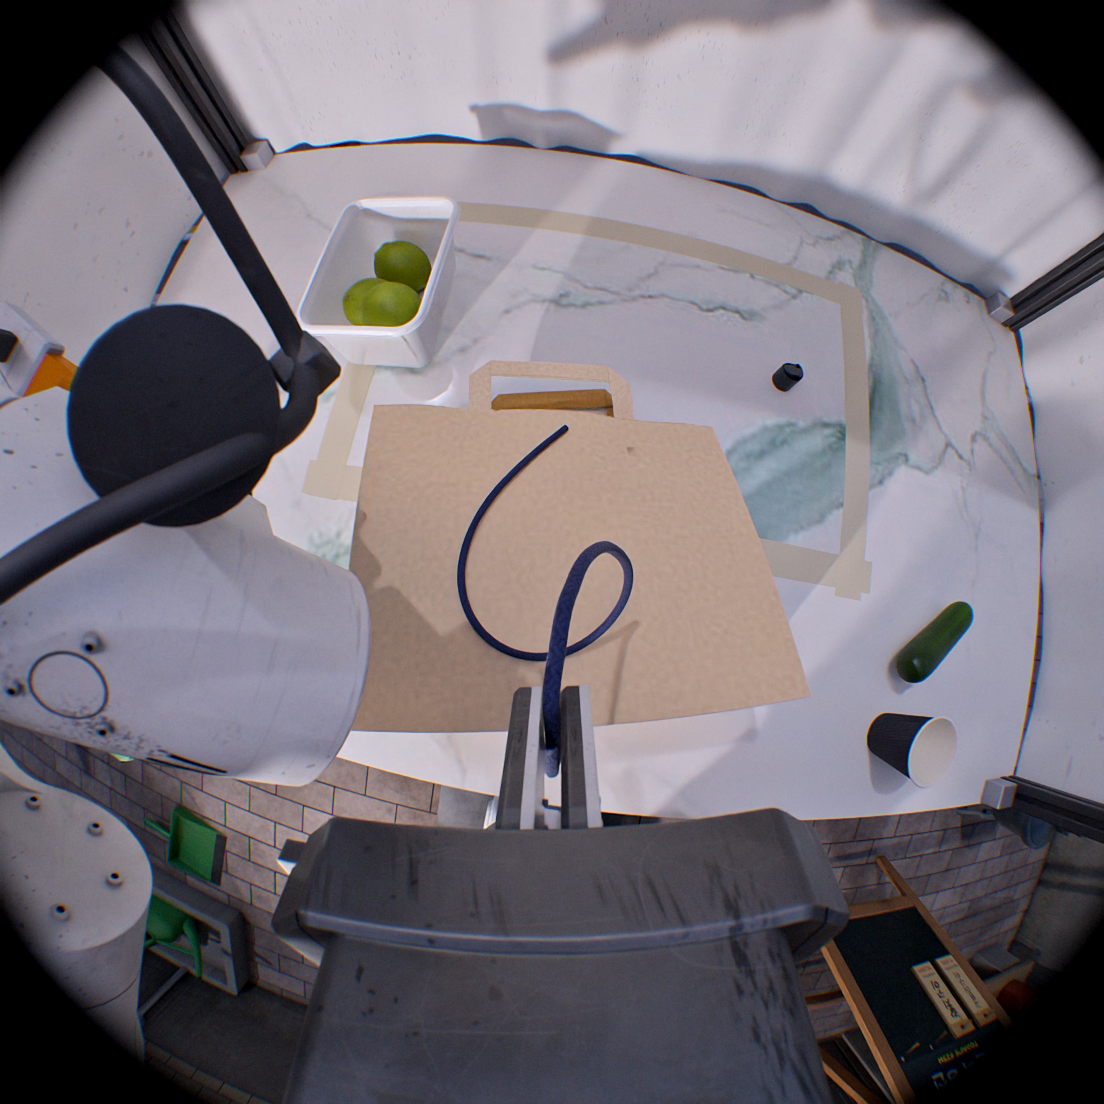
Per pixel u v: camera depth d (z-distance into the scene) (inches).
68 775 41.83
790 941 2.35
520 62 15.20
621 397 16.51
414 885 2.53
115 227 14.16
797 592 17.86
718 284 19.55
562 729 4.73
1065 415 17.08
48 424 2.09
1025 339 20.16
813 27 10.04
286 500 17.65
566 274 19.31
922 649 15.85
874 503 18.49
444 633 11.52
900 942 30.15
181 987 32.45
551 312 19.02
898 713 17.34
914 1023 20.00
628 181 20.28
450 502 13.30
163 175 15.42
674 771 16.84
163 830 40.47
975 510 18.73
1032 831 31.50
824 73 12.08
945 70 9.00
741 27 11.04
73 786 41.67
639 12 11.61
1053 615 17.39
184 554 2.75
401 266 16.83
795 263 20.00
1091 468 15.29
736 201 20.42
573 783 3.89
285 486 17.72
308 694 3.37
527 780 3.95
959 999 20.75
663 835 2.87
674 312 19.24
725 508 14.49
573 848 2.83
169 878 40.42
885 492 18.58
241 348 2.12
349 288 17.16
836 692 17.40
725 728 17.11
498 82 16.58
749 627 11.97
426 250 18.26
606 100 16.88
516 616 11.87
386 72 15.59
